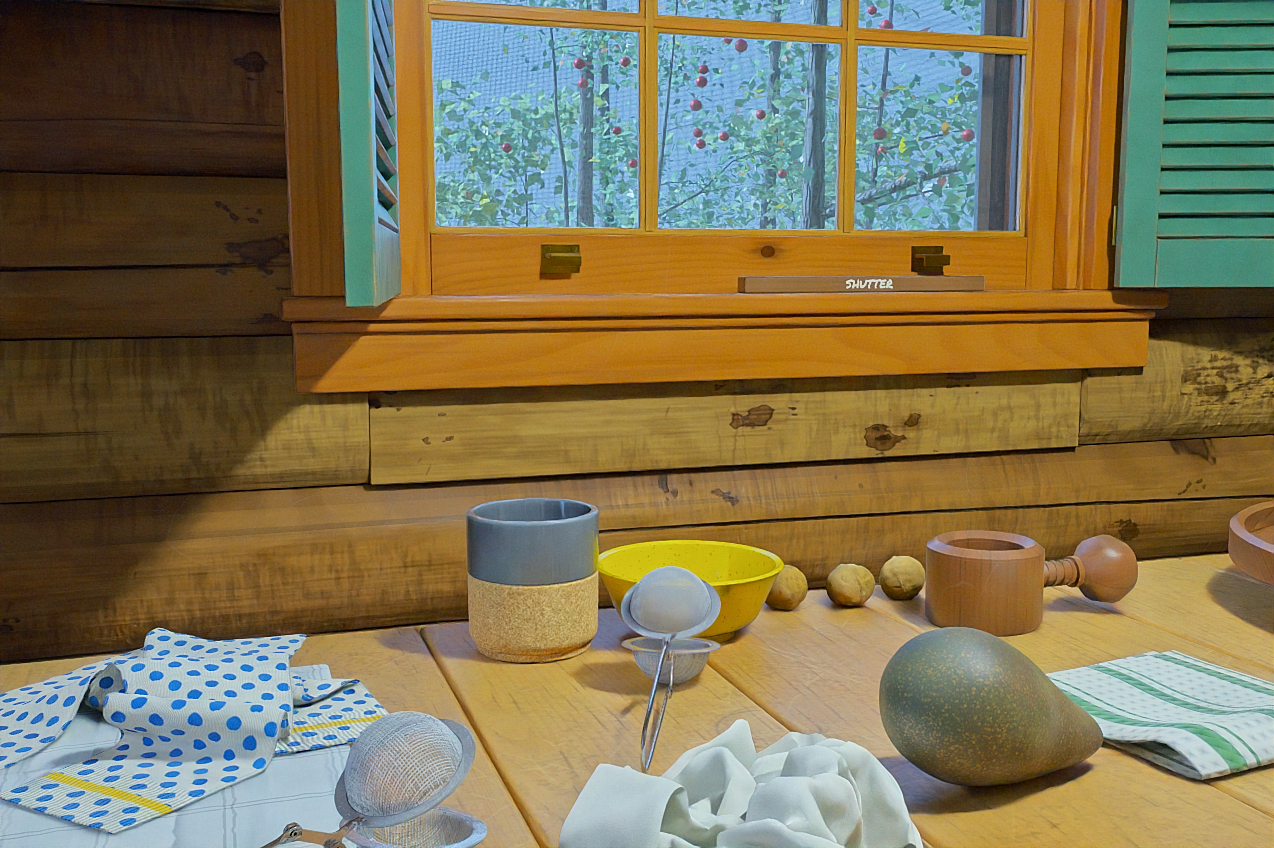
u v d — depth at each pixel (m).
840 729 0.640
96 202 1.171
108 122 1.159
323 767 0.591
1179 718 0.639
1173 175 1.444
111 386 1.189
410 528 1.292
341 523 1.274
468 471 1.315
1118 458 1.579
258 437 1.235
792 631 0.811
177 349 1.216
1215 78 1.431
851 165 1.439
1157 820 0.537
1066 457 1.559
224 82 1.185
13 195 1.151
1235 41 1.417
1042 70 1.498
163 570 1.220
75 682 0.652
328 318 1.206
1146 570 0.972
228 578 1.242
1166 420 1.587
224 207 1.206
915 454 1.483
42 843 0.514
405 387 1.255
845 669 0.735
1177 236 1.445
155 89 1.167
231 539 1.237
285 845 0.512
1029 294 1.450
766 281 1.366
